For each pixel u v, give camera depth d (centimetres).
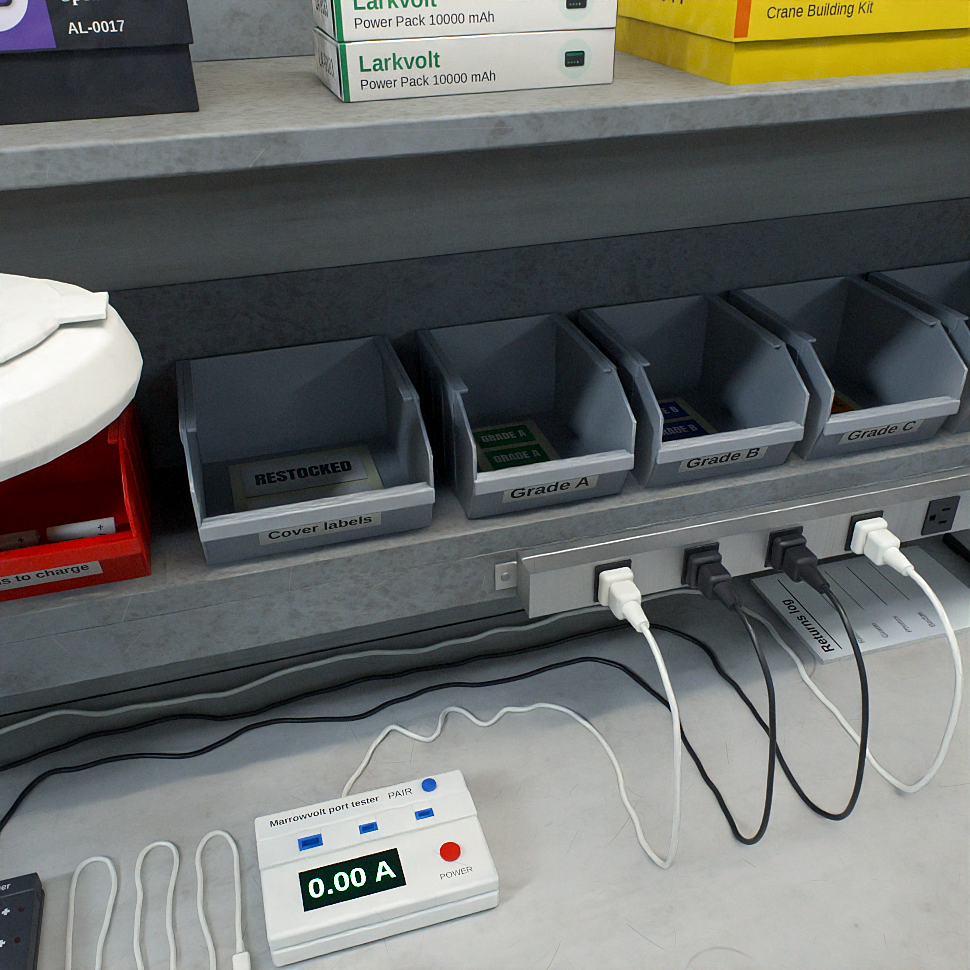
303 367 81.0
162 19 49.1
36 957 69.3
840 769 84.1
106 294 44.4
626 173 82.3
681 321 89.4
